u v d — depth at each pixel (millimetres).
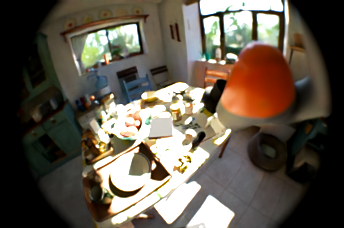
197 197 830
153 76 2184
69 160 1211
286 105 101
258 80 106
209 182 946
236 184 849
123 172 412
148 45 1963
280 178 692
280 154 831
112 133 640
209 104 683
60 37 838
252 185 777
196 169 435
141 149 544
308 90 75
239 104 154
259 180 792
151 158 492
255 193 693
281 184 630
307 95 79
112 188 352
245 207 611
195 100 927
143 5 1459
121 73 1825
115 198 313
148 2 1457
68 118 1113
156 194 344
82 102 1435
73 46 1086
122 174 403
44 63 697
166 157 498
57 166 1037
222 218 592
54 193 635
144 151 531
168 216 691
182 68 2057
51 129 921
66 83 1218
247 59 118
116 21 1345
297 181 537
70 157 1219
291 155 727
